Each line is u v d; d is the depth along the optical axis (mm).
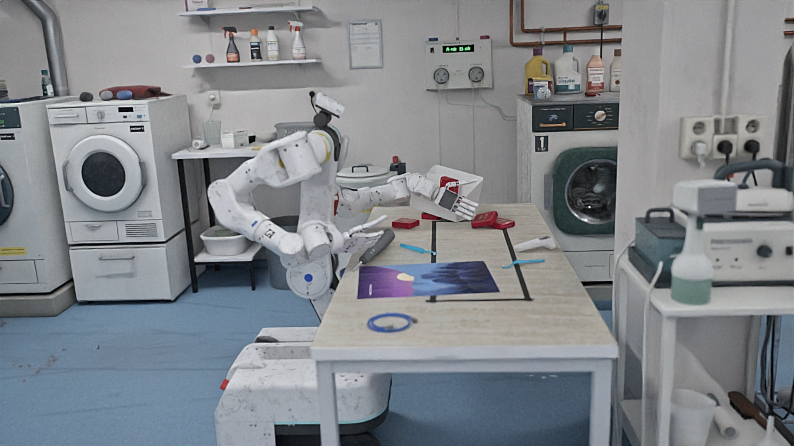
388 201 2813
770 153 2049
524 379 3079
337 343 1718
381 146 4644
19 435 2787
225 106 4638
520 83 4494
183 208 4279
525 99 3842
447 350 1675
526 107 3811
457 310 1903
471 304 1944
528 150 3774
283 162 2131
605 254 3779
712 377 2230
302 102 4603
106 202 4047
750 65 1992
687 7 1964
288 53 4531
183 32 4536
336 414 1772
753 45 1978
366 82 4548
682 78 2011
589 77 4087
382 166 4677
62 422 2875
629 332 2420
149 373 3296
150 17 4525
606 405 1693
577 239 3767
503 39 4433
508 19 4402
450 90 4530
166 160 4189
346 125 4623
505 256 2379
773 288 1800
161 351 3542
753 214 1838
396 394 2993
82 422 2869
